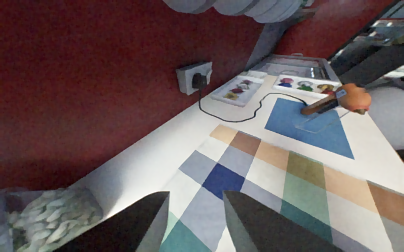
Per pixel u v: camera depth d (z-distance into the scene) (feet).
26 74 0.300
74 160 0.565
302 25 3.303
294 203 0.570
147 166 0.734
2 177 0.389
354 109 0.645
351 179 0.657
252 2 0.461
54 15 0.280
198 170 0.706
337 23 2.957
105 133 0.612
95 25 0.343
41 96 0.345
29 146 0.395
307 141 0.880
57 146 0.465
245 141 0.887
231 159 0.766
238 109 1.249
